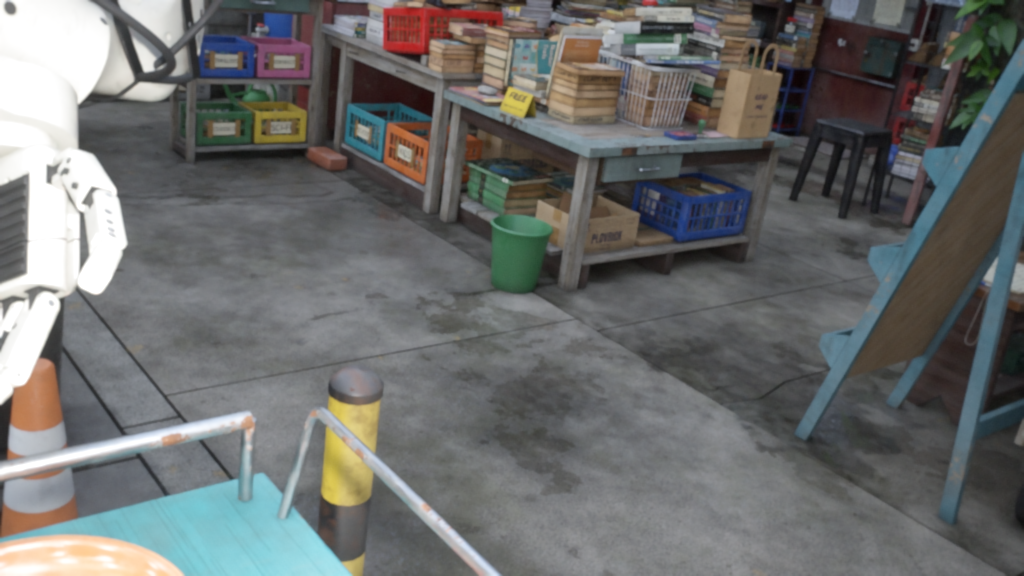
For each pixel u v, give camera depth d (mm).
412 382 2876
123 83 819
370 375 1139
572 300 3655
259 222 3972
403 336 3160
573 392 2960
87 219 500
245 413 644
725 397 3073
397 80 5427
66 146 581
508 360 3103
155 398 2595
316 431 2552
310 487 2317
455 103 4138
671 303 3769
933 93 5326
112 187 519
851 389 3262
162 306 3120
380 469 577
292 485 648
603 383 3045
